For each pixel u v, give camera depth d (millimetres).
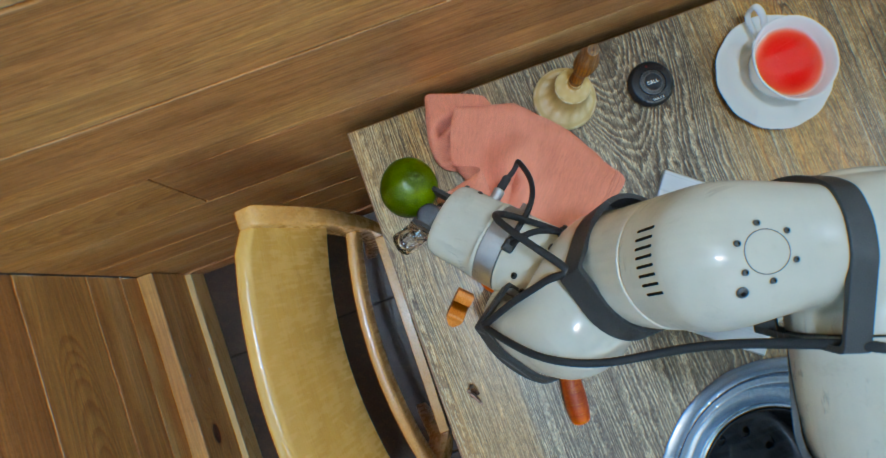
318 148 828
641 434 726
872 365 288
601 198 739
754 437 846
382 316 1454
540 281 389
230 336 1450
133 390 1076
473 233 533
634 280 319
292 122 693
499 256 510
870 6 776
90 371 976
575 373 400
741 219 278
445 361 735
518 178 730
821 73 716
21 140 506
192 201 853
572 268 370
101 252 944
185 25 429
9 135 491
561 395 730
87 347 990
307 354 693
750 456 844
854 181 300
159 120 562
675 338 737
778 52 720
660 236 295
